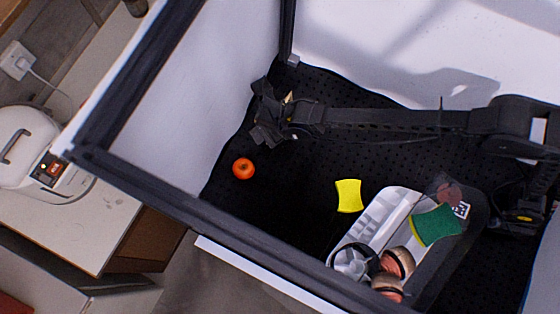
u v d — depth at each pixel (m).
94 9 1.268
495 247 1.050
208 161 1.027
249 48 0.923
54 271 1.135
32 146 0.924
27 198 1.173
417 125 0.710
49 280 1.073
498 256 1.044
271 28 1.013
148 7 1.340
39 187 0.974
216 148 1.053
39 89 1.217
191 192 1.008
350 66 1.113
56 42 1.192
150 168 0.702
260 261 0.405
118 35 1.324
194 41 0.639
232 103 0.965
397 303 0.395
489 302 1.012
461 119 0.669
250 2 0.790
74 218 1.159
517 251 1.047
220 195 1.081
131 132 0.578
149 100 0.579
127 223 1.156
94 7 1.269
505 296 1.017
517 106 0.615
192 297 1.861
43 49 1.159
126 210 1.166
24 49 1.065
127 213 1.164
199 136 0.871
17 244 1.207
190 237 1.936
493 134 0.624
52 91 1.272
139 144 0.619
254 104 1.154
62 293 1.065
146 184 0.433
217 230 0.413
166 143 0.712
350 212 1.060
